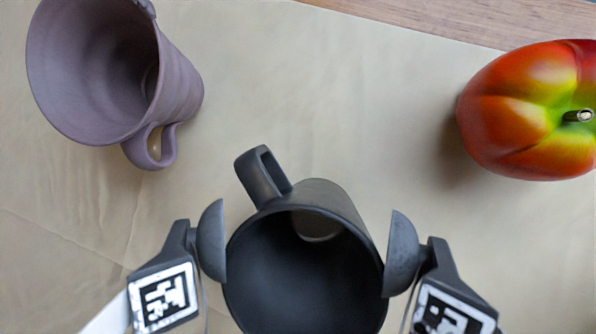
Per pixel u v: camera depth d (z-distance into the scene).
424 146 0.190
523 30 0.170
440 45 0.180
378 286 0.102
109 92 0.190
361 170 0.201
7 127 0.276
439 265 0.079
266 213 0.103
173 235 0.092
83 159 0.258
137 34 0.178
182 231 0.095
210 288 0.243
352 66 0.194
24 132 0.271
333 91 0.199
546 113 0.123
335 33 0.194
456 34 0.178
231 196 0.228
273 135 0.213
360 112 0.197
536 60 0.123
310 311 0.134
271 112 0.212
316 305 0.138
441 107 0.184
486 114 0.136
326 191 0.138
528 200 0.179
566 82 0.117
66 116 0.160
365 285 0.120
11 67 0.265
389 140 0.194
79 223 0.269
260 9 0.204
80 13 0.155
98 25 0.165
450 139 0.185
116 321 0.066
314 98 0.203
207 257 0.094
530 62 0.124
